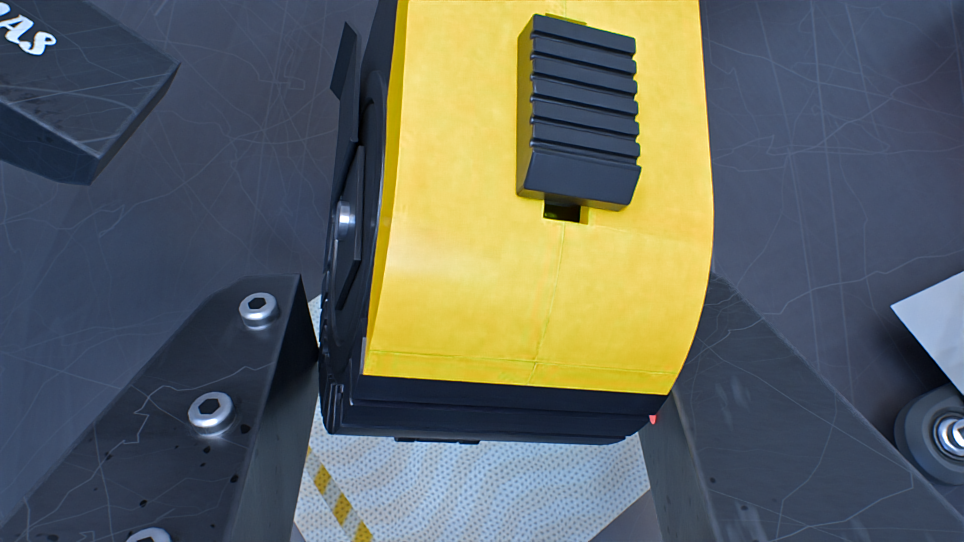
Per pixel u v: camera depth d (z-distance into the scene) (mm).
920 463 219
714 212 275
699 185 100
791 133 285
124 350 265
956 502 237
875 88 291
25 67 111
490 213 89
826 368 253
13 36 111
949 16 301
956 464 216
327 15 313
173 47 311
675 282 98
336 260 134
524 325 93
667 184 98
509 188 90
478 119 91
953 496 237
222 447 98
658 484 114
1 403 260
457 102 90
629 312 97
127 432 101
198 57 308
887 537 86
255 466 98
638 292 96
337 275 120
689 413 101
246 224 281
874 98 289
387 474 242
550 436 112
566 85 91
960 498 237
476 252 89
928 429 219
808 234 271
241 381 107
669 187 98
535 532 234
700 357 109
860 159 280
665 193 98
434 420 101
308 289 270
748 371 107
